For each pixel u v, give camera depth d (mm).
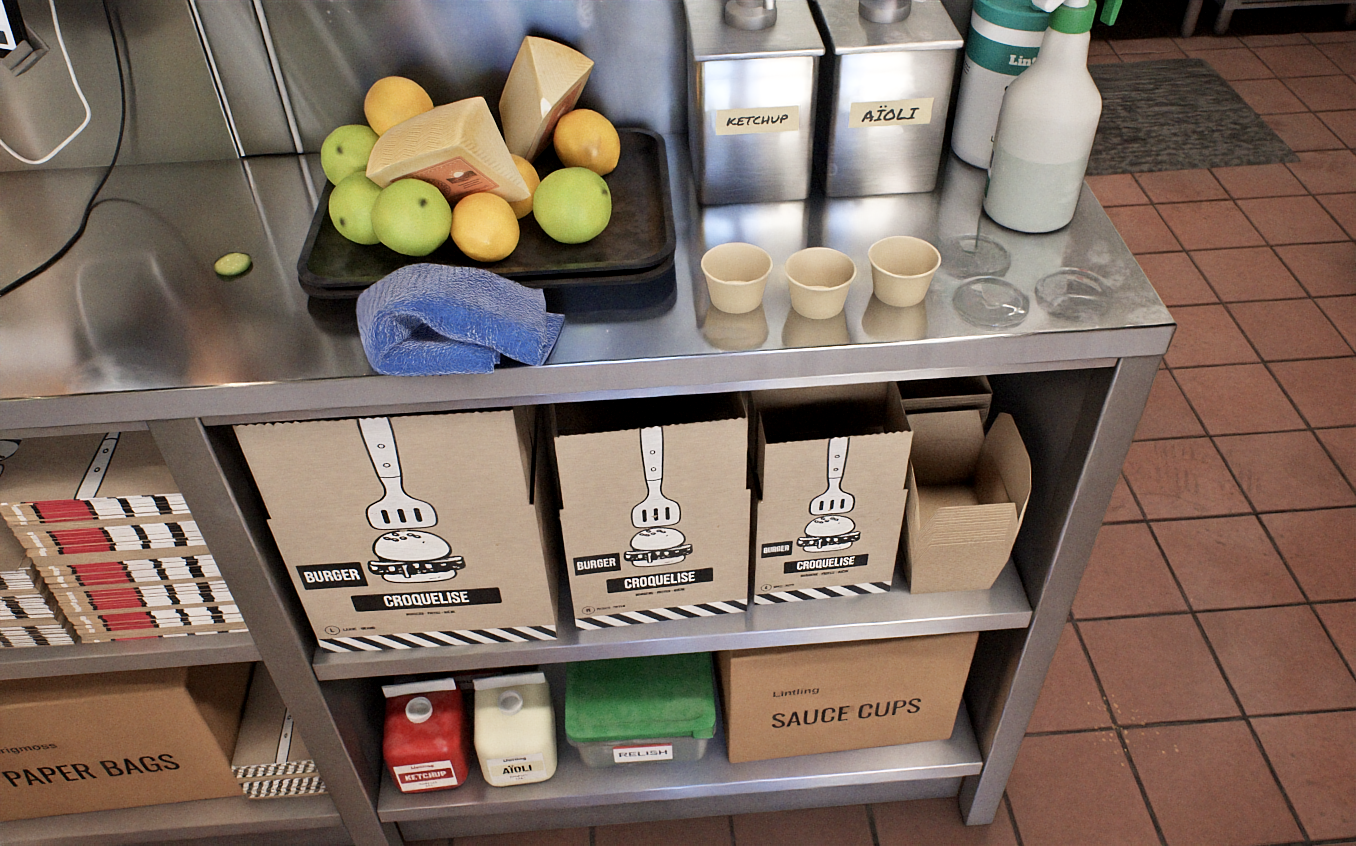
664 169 1085
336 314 971
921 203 1083
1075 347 951
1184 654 1776
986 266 1006
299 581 1119
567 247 1012
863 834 1568
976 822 1567
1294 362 2285
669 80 1152
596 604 1193
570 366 921
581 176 974
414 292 890
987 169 1120
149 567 1093
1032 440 1209
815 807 1596
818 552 1191
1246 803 1592
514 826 1565
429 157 936
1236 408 2188
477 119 947
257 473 1009
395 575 1123
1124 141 2925
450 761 1386
